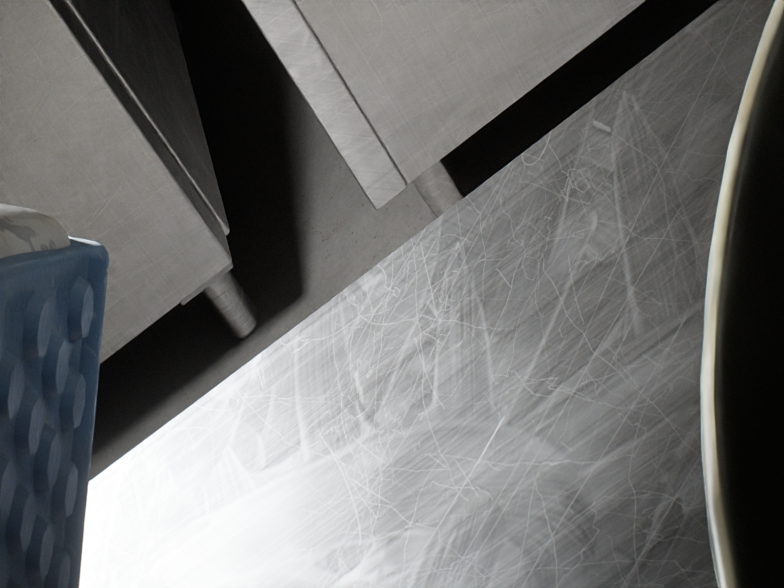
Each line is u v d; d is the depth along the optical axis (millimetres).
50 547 106
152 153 2097
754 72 339
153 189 2117
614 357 742
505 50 2068
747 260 323
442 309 810
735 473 295
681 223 764
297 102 2590
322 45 2018
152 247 2149
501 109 2100
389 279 839
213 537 804
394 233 2330
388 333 819
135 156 2094
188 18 2856
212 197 2237
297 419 819
